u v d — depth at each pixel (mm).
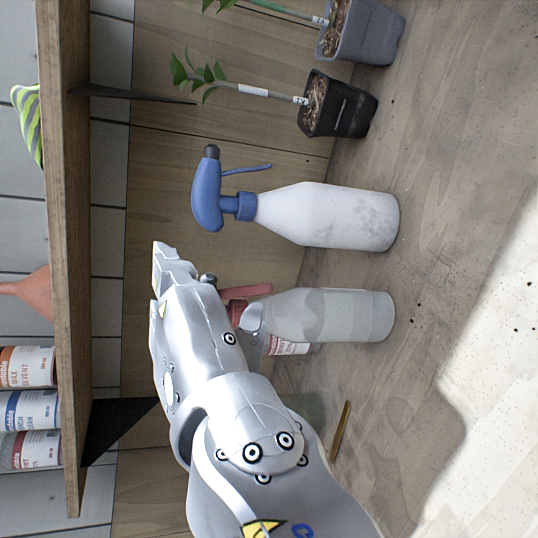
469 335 382
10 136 567
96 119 588
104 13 526
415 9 492
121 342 800
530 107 332
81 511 807
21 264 665
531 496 311
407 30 505
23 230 638
